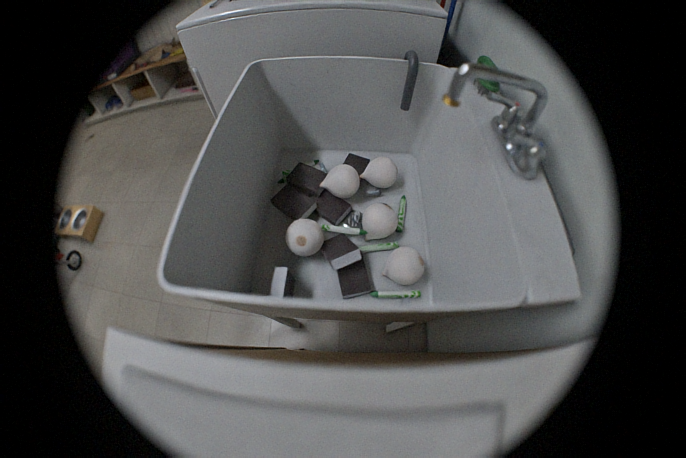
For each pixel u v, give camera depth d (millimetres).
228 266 473
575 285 265
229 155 465
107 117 1871
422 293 576
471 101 438
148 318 1052
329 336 1038
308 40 538
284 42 542
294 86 585
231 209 485
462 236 454
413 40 518
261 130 621
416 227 656
